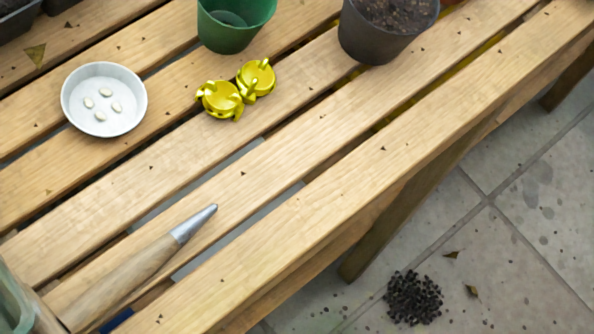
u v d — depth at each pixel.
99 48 1.036
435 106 1.114
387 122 1.892
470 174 2.184
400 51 1.097
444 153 1.514
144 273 0.909
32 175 0.950
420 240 2.073
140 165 0.985
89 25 1.046
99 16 1.055
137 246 0.945
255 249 0.975
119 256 0.935
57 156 0.966
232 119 1.035
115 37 1.047
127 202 0.963
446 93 1.127
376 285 1.998
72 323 0.865
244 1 1.082
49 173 0.955
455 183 2.163
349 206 1.025
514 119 2.289
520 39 1.197
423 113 1.105
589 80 2.412
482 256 2.094
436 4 1.074
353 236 1.766
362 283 1.992
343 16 1.080
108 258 0.931
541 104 2.325
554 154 2.273
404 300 1.985
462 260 2.077
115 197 0.962
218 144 1.019
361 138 1.867
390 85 1.111
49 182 0.951
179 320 0.921
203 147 1.013
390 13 1.059
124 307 0.918
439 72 1.140
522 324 2.042
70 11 1.048
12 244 0.912
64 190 0.955
